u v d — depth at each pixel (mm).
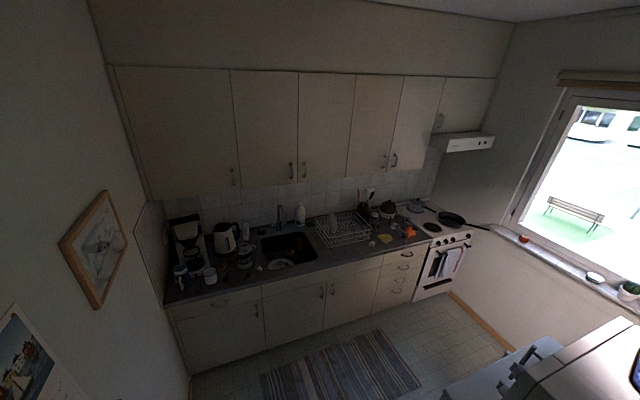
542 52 1677
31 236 560
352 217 2353
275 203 2082
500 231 2018
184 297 1479
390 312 2474
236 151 1474
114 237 925
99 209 845
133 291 1068
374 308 2306
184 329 1595
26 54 628
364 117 1676
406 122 1818
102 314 803
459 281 2548
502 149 1994
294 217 2218
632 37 1319
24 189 560
